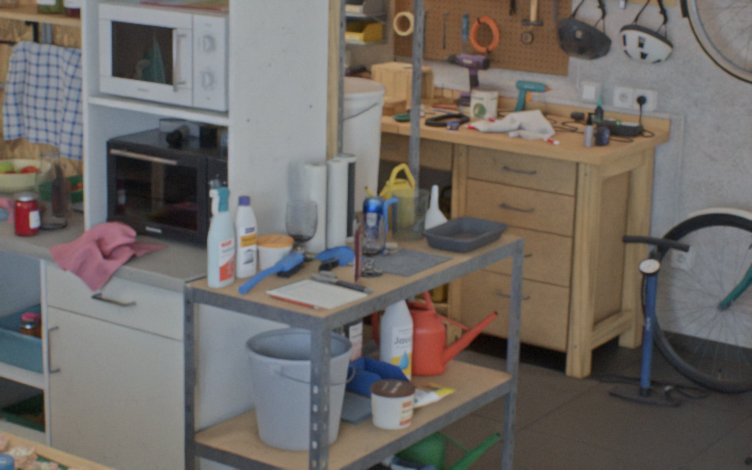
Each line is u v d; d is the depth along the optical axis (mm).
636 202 6486
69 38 5199
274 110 4459
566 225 6150
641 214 6484
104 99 4584
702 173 6417
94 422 4621
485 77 6905
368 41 7062
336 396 4263
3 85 5390
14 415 5272
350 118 4910
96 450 4639
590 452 5529
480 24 6798
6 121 5330
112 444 4596
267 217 4512
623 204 6480
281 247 4339
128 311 4456
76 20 4930
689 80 6372
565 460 5455
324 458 4085
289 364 4161
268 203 4505
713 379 6145
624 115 6540
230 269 4223
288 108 4510
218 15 4337
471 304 6468
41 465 2978
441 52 6979
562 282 6208
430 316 4838
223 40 4313
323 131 4665
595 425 5776
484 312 6439
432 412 4561
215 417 4464
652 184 6552
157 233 4610
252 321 4533
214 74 4354
